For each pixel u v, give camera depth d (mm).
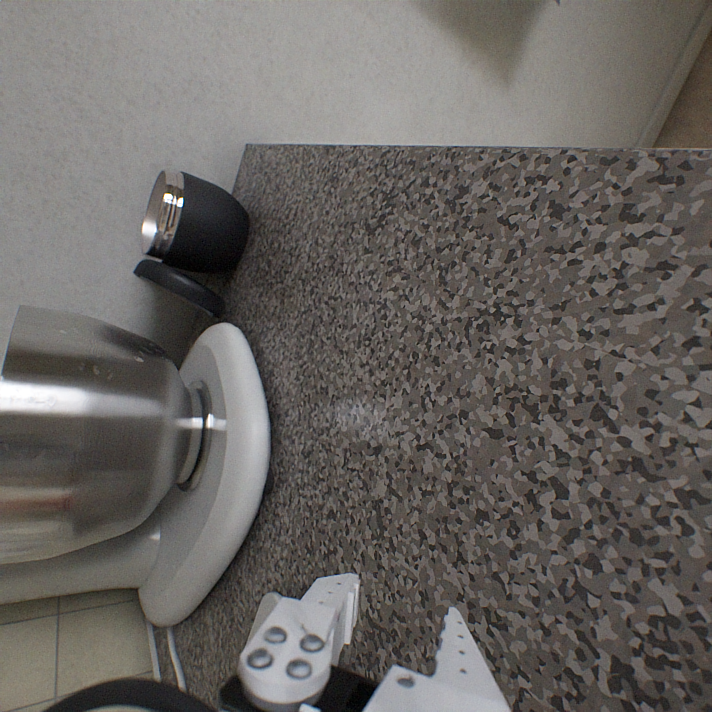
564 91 809
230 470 345
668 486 143
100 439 294
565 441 172
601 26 795
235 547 356
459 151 246
